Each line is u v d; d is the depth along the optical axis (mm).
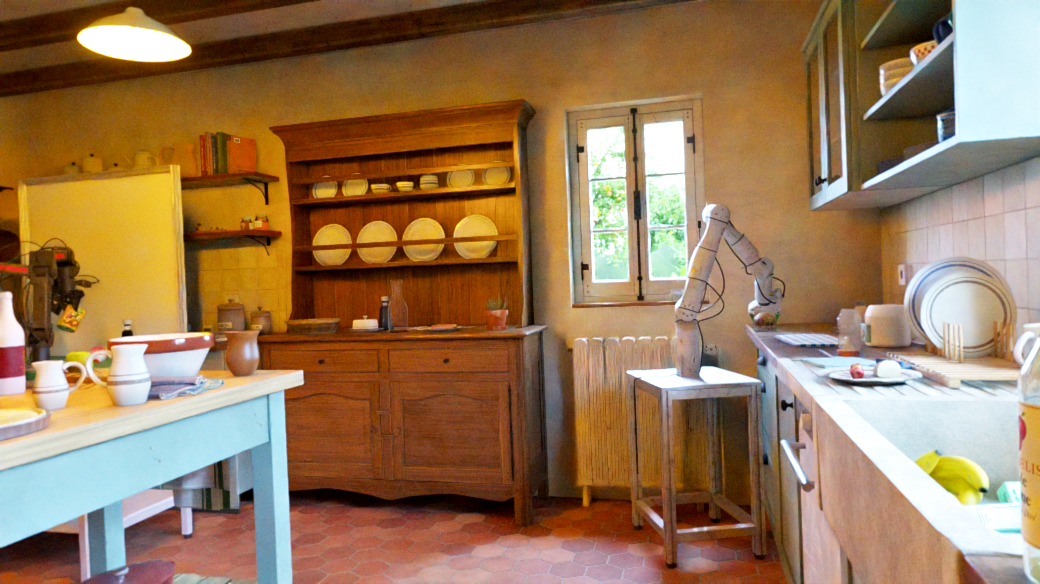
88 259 3365
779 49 3277
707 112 3369
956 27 1446
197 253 4149
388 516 3409
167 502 3091
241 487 3562
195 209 4157
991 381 1473
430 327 3436
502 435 3209
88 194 3356
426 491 3316
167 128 4196
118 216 3315
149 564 2014
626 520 3221
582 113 3621
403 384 3335
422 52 3751
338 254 3868
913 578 755
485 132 3456
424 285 3761
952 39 1500
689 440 3429
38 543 3225
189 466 1748
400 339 3310
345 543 3074
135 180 3285
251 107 4039
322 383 3450
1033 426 535
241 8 2968
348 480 3425
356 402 3412
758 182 3316
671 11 3402
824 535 1597
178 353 1892
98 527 2249
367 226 3826
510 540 3031
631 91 3463
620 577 2617
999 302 1666
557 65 3558
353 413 3412
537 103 3590
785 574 2341
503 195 3632
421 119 3511
